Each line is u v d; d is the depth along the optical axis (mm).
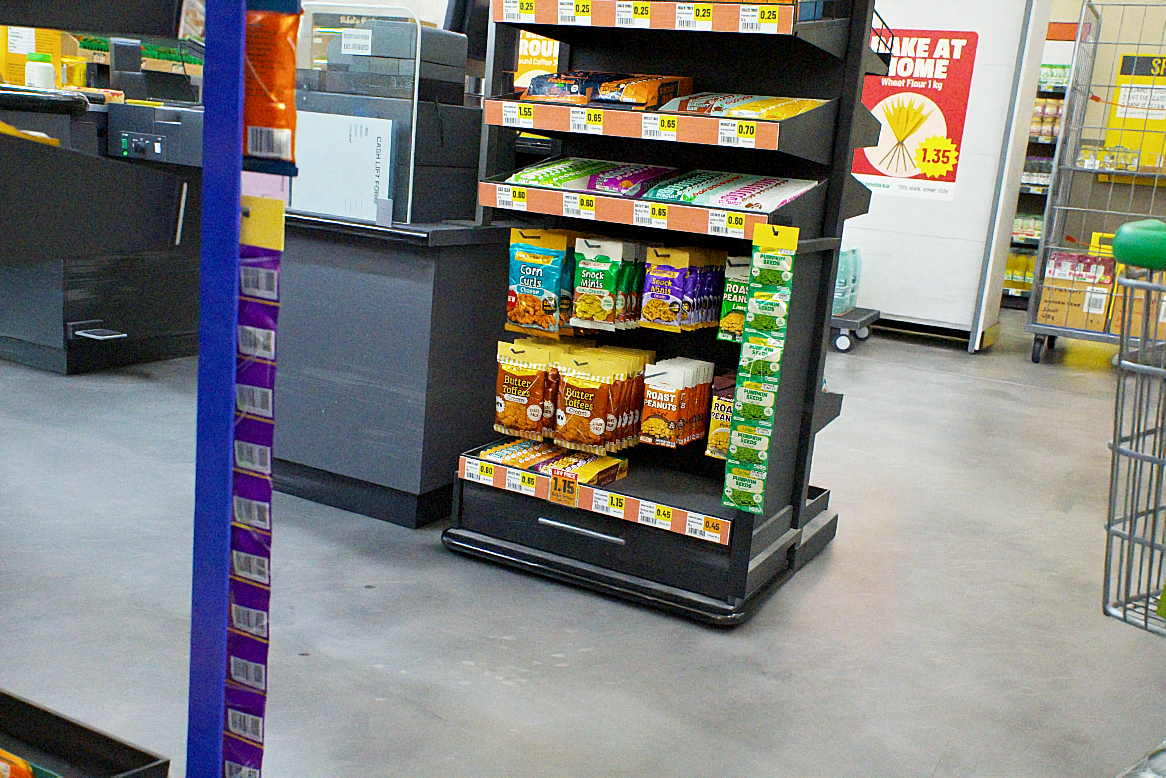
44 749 1031
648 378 2390
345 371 2618
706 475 2576
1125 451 1067
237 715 978
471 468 2439
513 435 2497
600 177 2402
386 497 2638
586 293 2349
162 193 862
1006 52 5686
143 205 848
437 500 2675
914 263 6021
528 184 2364
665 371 2370
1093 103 8191
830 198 2350
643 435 2405
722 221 2109
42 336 3725
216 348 896
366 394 2599
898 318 6114
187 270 4083
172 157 3552
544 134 2524
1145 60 7996
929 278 5997
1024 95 5742
